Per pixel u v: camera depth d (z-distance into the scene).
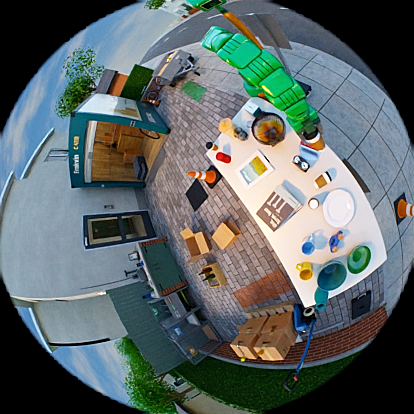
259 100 0.689
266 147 0.723
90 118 1.475
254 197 0.816
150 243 2.797
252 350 0.795
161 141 3.157
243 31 0.206
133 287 2.328
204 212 2.183
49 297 0.744
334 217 0.455
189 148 2.373
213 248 2.085
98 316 2.183
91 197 2.907
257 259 1.543
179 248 2.799
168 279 2.485
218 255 2.013
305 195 0.586
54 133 3.142
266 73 0.152
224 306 1.956
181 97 2.541
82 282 1.605
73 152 1.726
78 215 2.371
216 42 0.136
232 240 1.680
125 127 3.478
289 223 0.660
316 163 0.519
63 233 1.837
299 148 0.575
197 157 2.230
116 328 2.274
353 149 0.629
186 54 1.633
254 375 0.622
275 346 0.614
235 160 0.896
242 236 1.699
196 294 2.509
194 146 2.270
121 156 4.168
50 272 1.108
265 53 0.109
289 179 0.646
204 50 1.832
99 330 1.825
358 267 0.301
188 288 2.704
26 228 0.930
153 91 3.273
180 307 2.167
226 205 1.861
